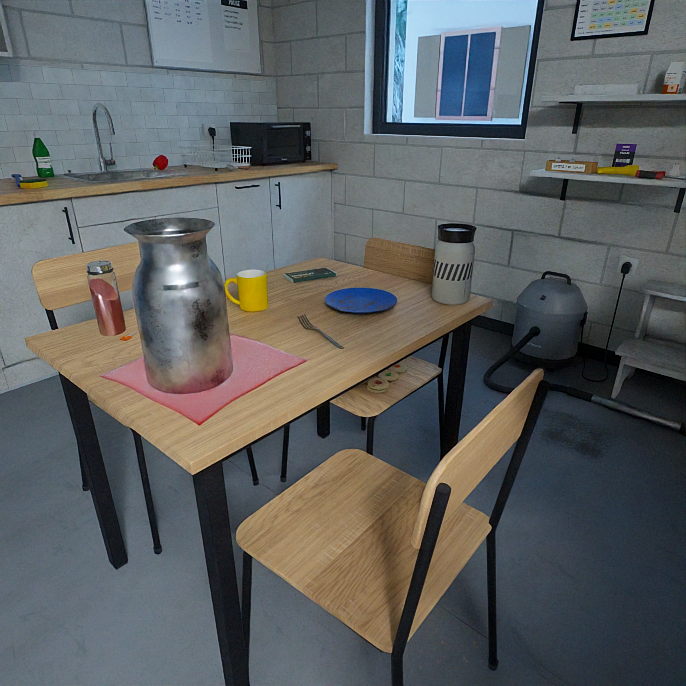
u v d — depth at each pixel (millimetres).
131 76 2909
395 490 1132
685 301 2384
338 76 3287
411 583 712
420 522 641
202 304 880
